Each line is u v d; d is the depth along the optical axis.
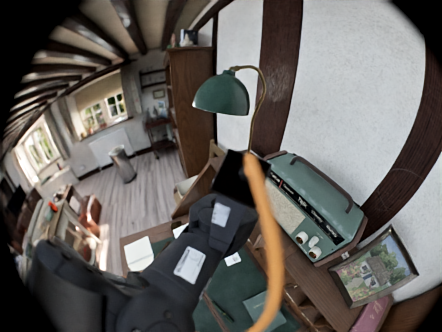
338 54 0.169
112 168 2.122
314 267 0.258
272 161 0.309
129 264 0.432
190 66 0.649
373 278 0.130
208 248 0.136
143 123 1.794
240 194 0.106
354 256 0.189
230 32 0.435
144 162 2.287
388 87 0.107
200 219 0.161
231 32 0.430
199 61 0.650
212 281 0.452
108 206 1.452
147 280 0.074
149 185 1.849
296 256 0.286
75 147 1.357
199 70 0.697
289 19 0.192
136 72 1.419
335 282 0.212
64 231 0.457
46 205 0.374
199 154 1.163
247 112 0.333
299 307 0.298
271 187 0.325
